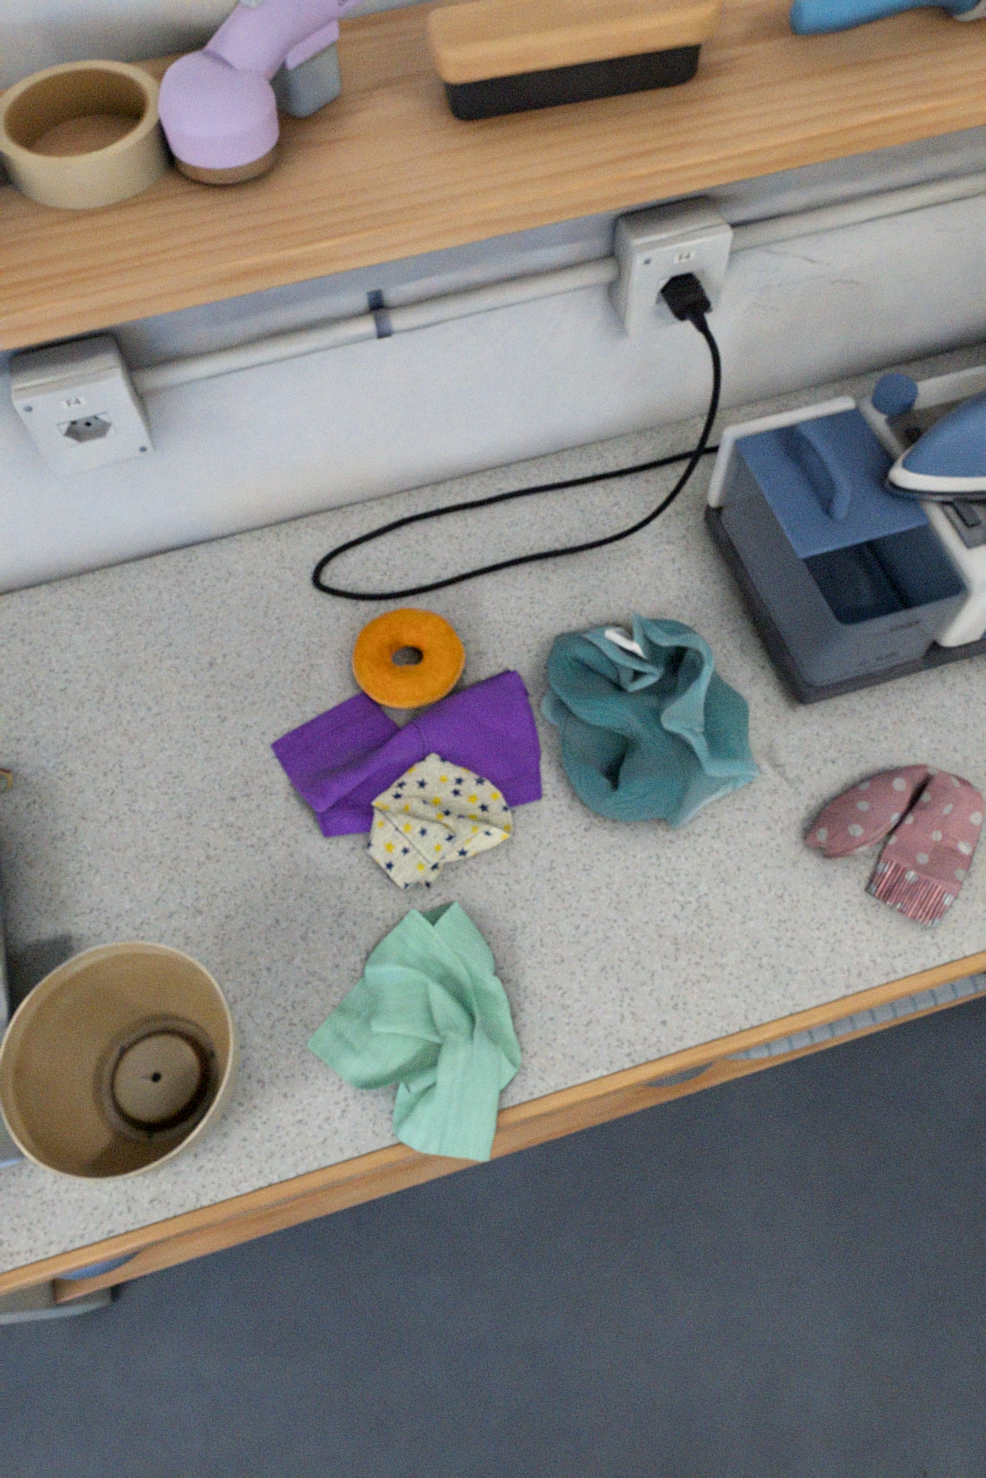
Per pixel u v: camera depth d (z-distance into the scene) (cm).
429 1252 152.3
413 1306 149.2
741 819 87.7
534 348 93.9
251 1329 148.5
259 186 57.5
